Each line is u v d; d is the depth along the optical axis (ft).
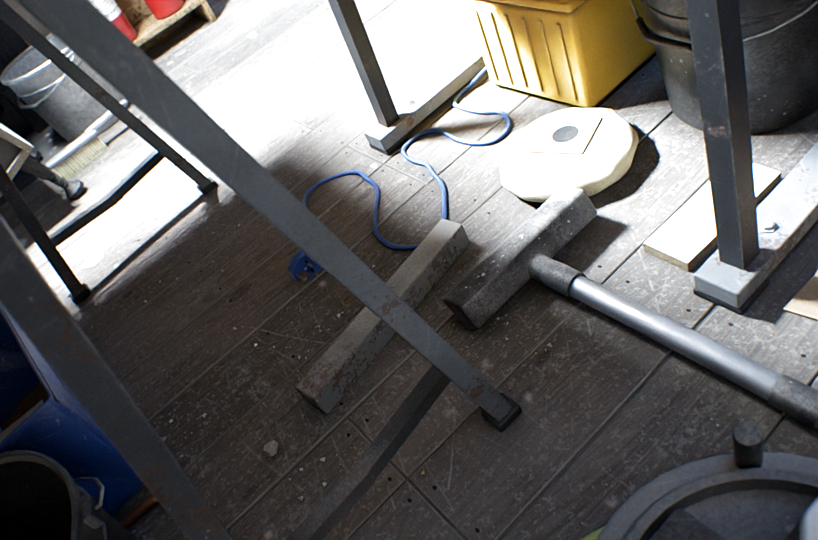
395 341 3.235
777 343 2.521
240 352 3.600
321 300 3.644
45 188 6.051
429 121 4.464
